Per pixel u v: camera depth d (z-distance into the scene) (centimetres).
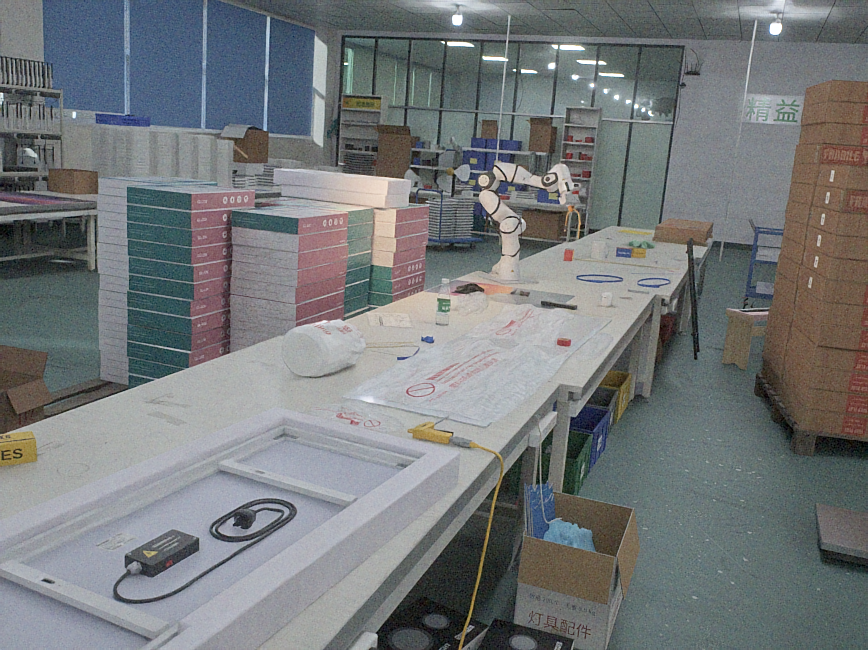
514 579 306.6
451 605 286.2
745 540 352.9
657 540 346.6
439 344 331.9
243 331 421.1
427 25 1593.7
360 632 156.2
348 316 473.9
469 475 213.8
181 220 390.8
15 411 342.0
